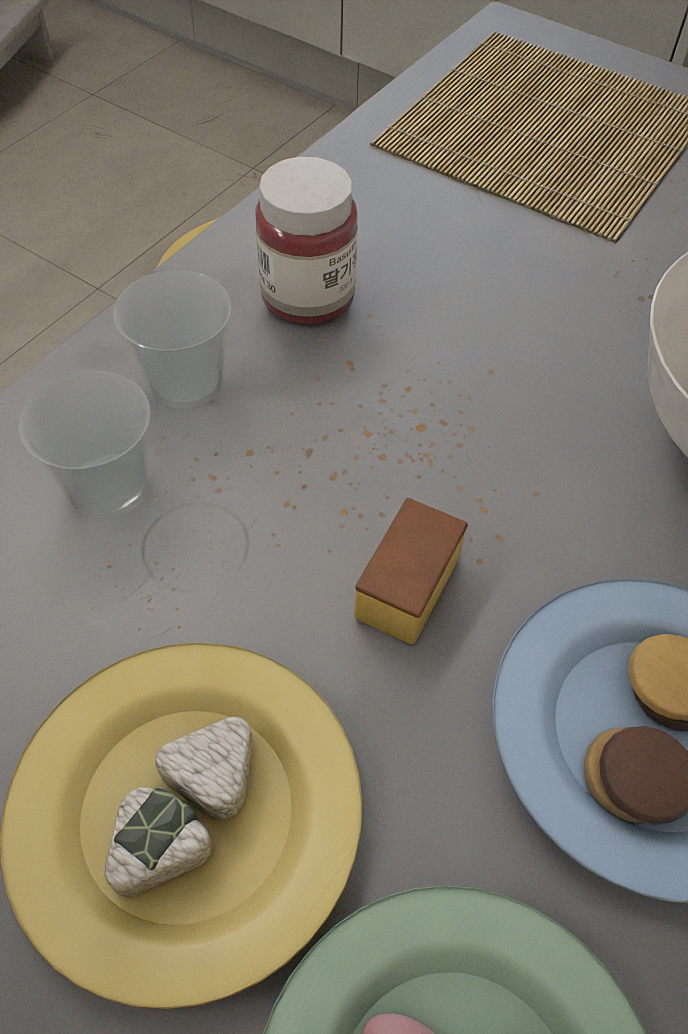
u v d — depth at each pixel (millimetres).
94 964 400
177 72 1987
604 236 722
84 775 456
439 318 666
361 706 489
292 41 1881
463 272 696
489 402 619
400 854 445
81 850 437
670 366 597
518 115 817
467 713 488
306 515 561
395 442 597
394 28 1643
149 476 576
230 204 1723
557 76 859
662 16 1357
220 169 1786
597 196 751
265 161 1805
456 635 515
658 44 1389
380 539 552
